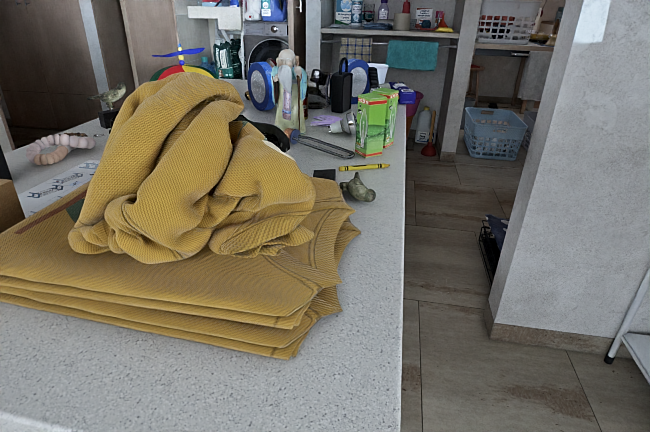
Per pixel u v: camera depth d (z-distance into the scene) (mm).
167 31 3641
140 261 346
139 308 342
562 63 992
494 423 1097
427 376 1235
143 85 404
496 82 4628
